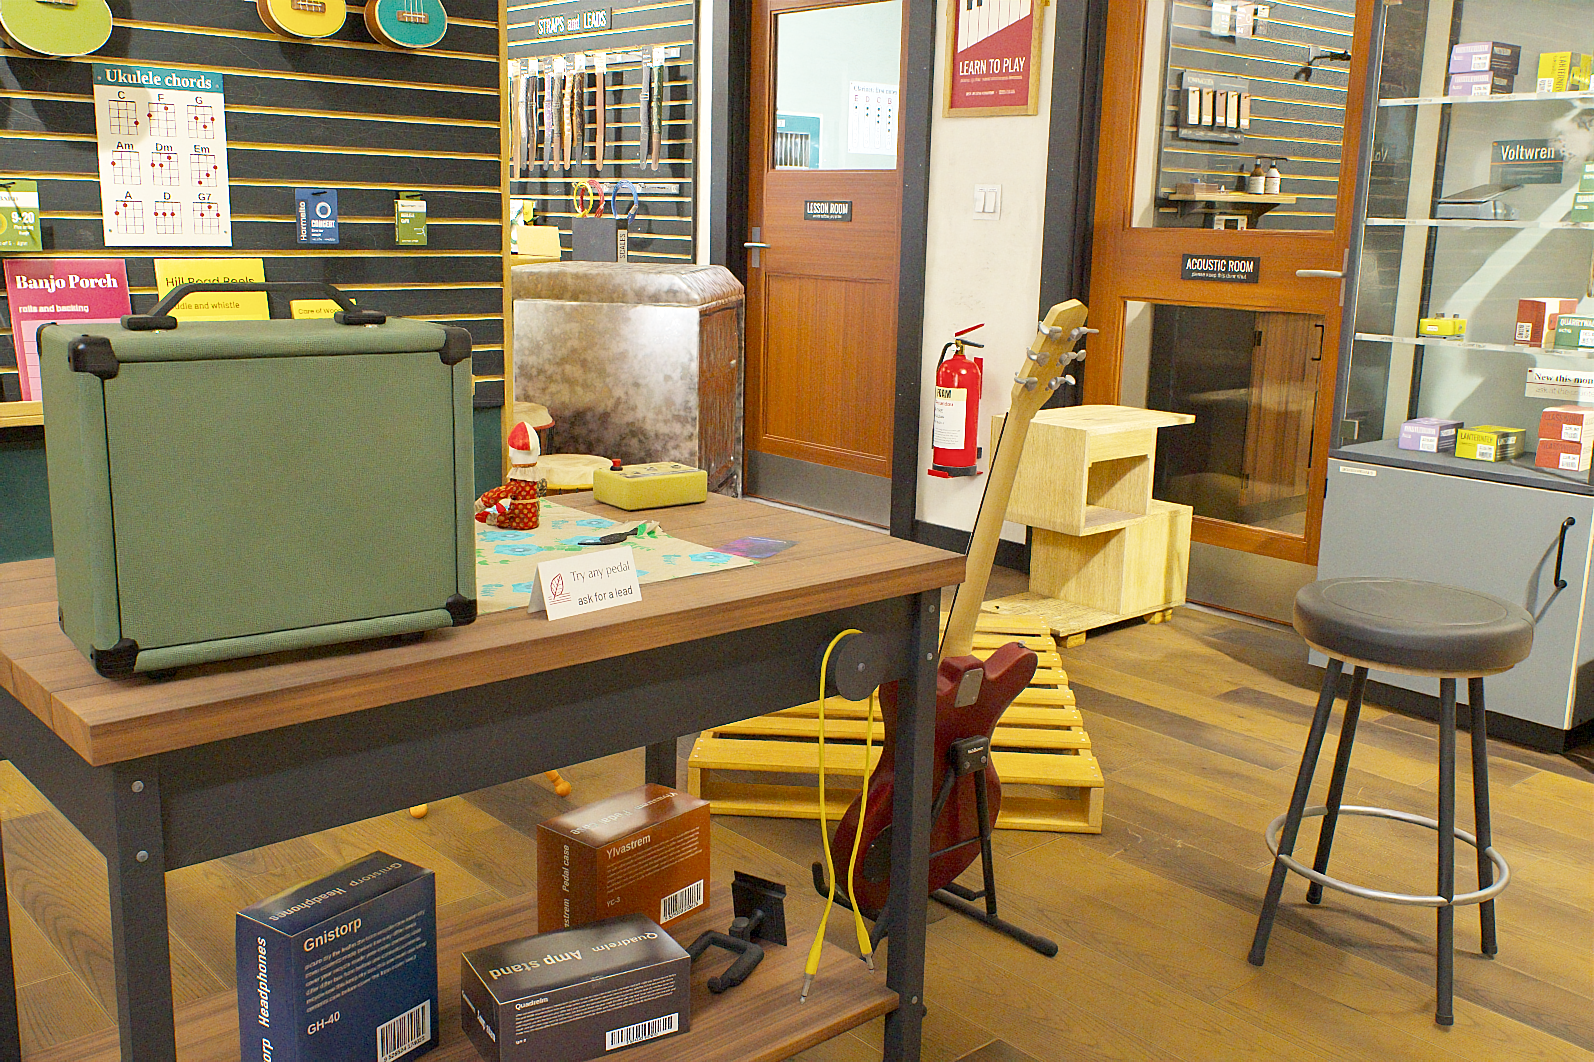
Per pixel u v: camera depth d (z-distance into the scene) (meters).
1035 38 4.699
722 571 1.698
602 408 4.486
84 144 3.038
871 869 2.302
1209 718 3.579
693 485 2.064
